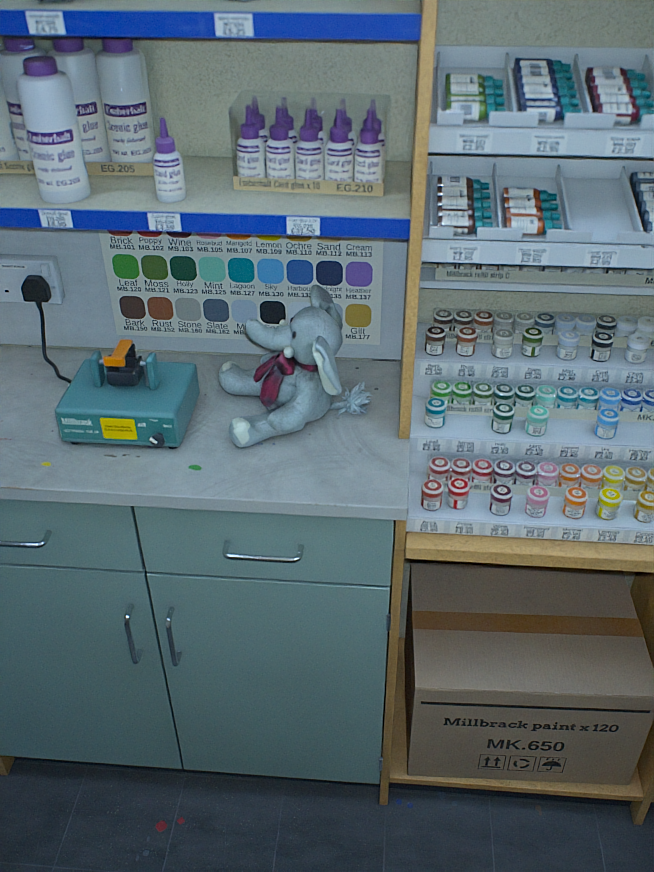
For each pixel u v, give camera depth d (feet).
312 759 5.670
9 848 5.825
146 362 4.458
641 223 4.025
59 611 4.973
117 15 3.466
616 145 3.675
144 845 5.835
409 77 4.248
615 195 4.233
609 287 4.641
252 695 5.302
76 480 4.354
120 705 5.489
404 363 4.321
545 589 5.894
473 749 5.620
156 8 3.483
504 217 4.067
